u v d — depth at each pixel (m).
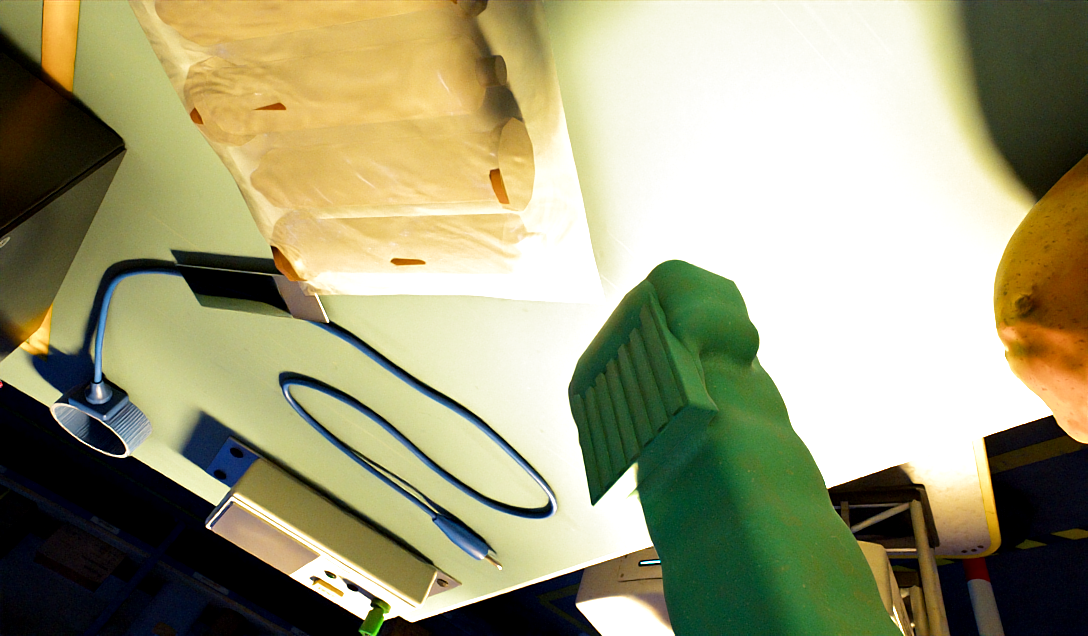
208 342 0.327
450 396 0.295
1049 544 1.339
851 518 1.005
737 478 0.111
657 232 0.202
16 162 0.215
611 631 0.769
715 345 0.130
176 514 2.879
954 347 0.198
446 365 0.280
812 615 0.092
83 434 0.420
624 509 0.316
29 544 3.099
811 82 0.159
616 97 0.176
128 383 0.386
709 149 0.179
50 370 0.406
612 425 0.134
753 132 0.172
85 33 0.216
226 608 2.959
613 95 0.176
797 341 0.215
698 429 0.119
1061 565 1.372
